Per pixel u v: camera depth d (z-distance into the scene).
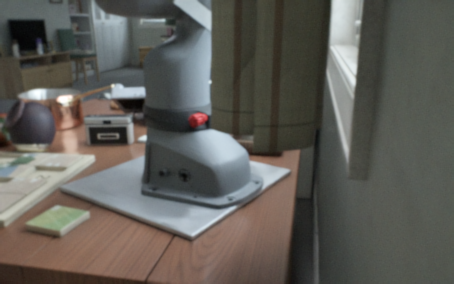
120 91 1.131
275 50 0.340
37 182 0.699
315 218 1.946
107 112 1.304
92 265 0.489
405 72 0.283
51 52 6.056
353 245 0.515
